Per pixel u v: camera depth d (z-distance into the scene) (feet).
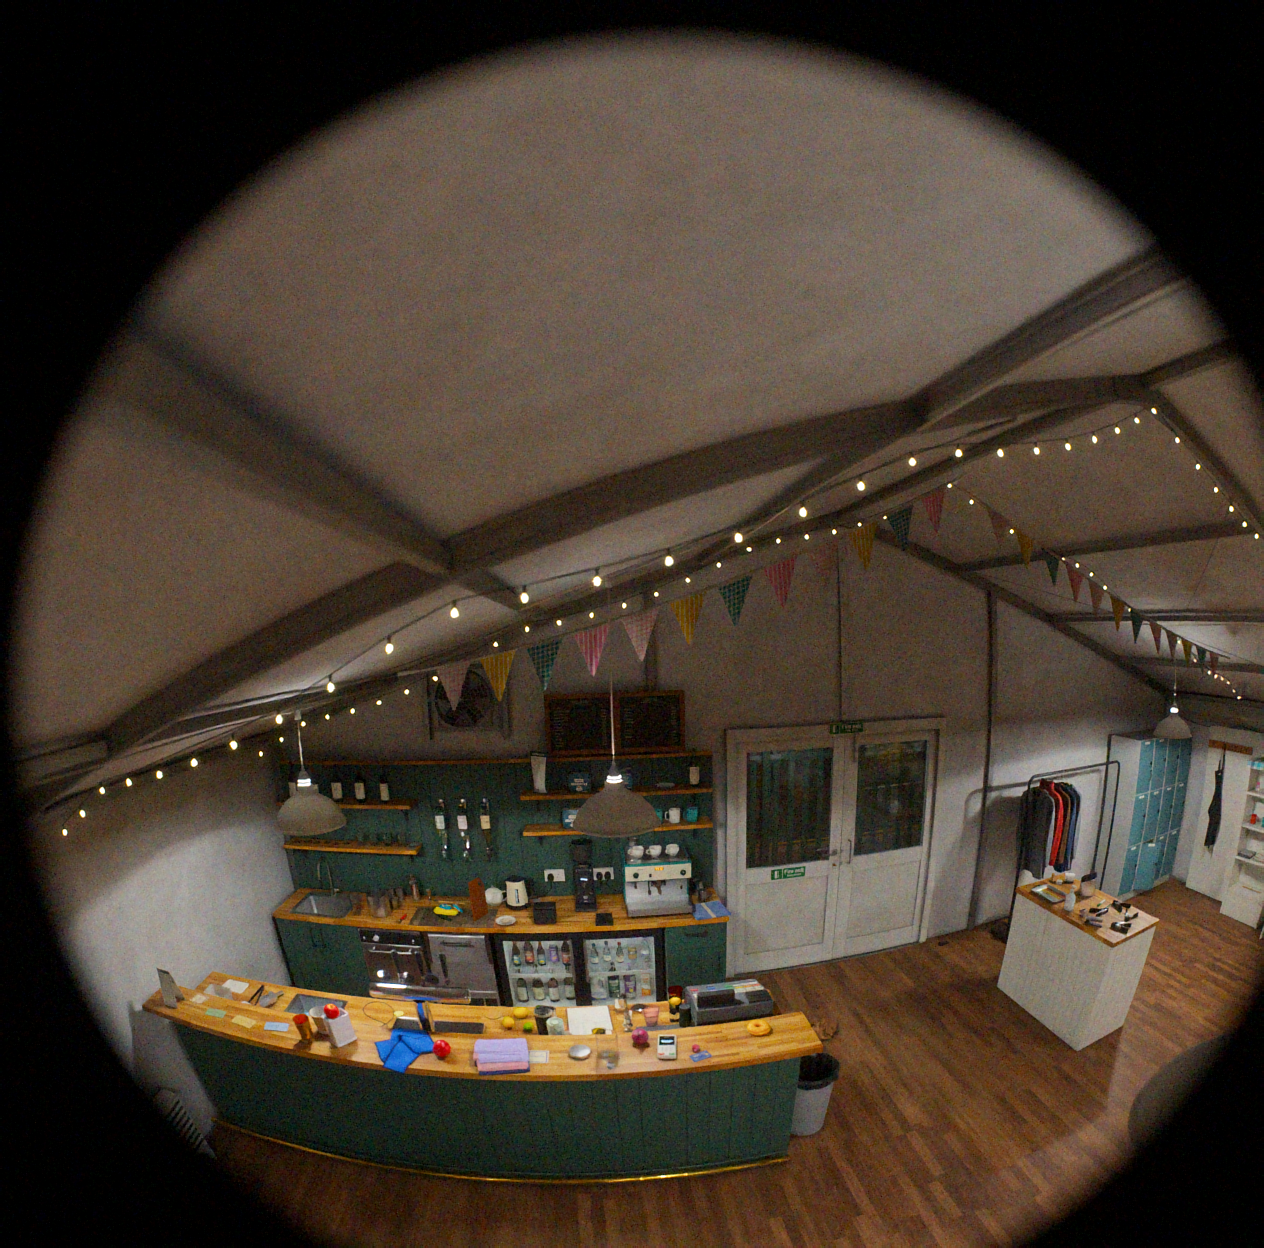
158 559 1.727
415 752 13.894
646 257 1.377
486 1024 8.499
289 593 3.271
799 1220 6.456
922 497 8.679
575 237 1.174
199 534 1.797
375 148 0.601
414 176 0.732
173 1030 6.589
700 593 8.713
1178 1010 8.867
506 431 2.447
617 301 1.609
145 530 1.459
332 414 1.581
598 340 1.861
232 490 1.658
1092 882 11.127
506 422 2.342
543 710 14.239
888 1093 9.586
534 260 1.225
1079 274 1.902
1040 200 1.182
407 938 12.004
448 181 0.791
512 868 13.987
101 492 1.068
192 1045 6.468
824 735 15.061
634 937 12.674
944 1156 7.311
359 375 1.436
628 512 4.068
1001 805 16.224
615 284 1.493
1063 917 10.628
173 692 3.663
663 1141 7.677
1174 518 7.182
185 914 8.233
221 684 3.725
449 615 7.735
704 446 4.061
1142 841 15.404
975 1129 7.807
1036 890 12.164
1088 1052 8.920
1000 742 16.031
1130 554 9.410
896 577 15.188
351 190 0.687
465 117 0.616
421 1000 7.496
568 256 1.258
